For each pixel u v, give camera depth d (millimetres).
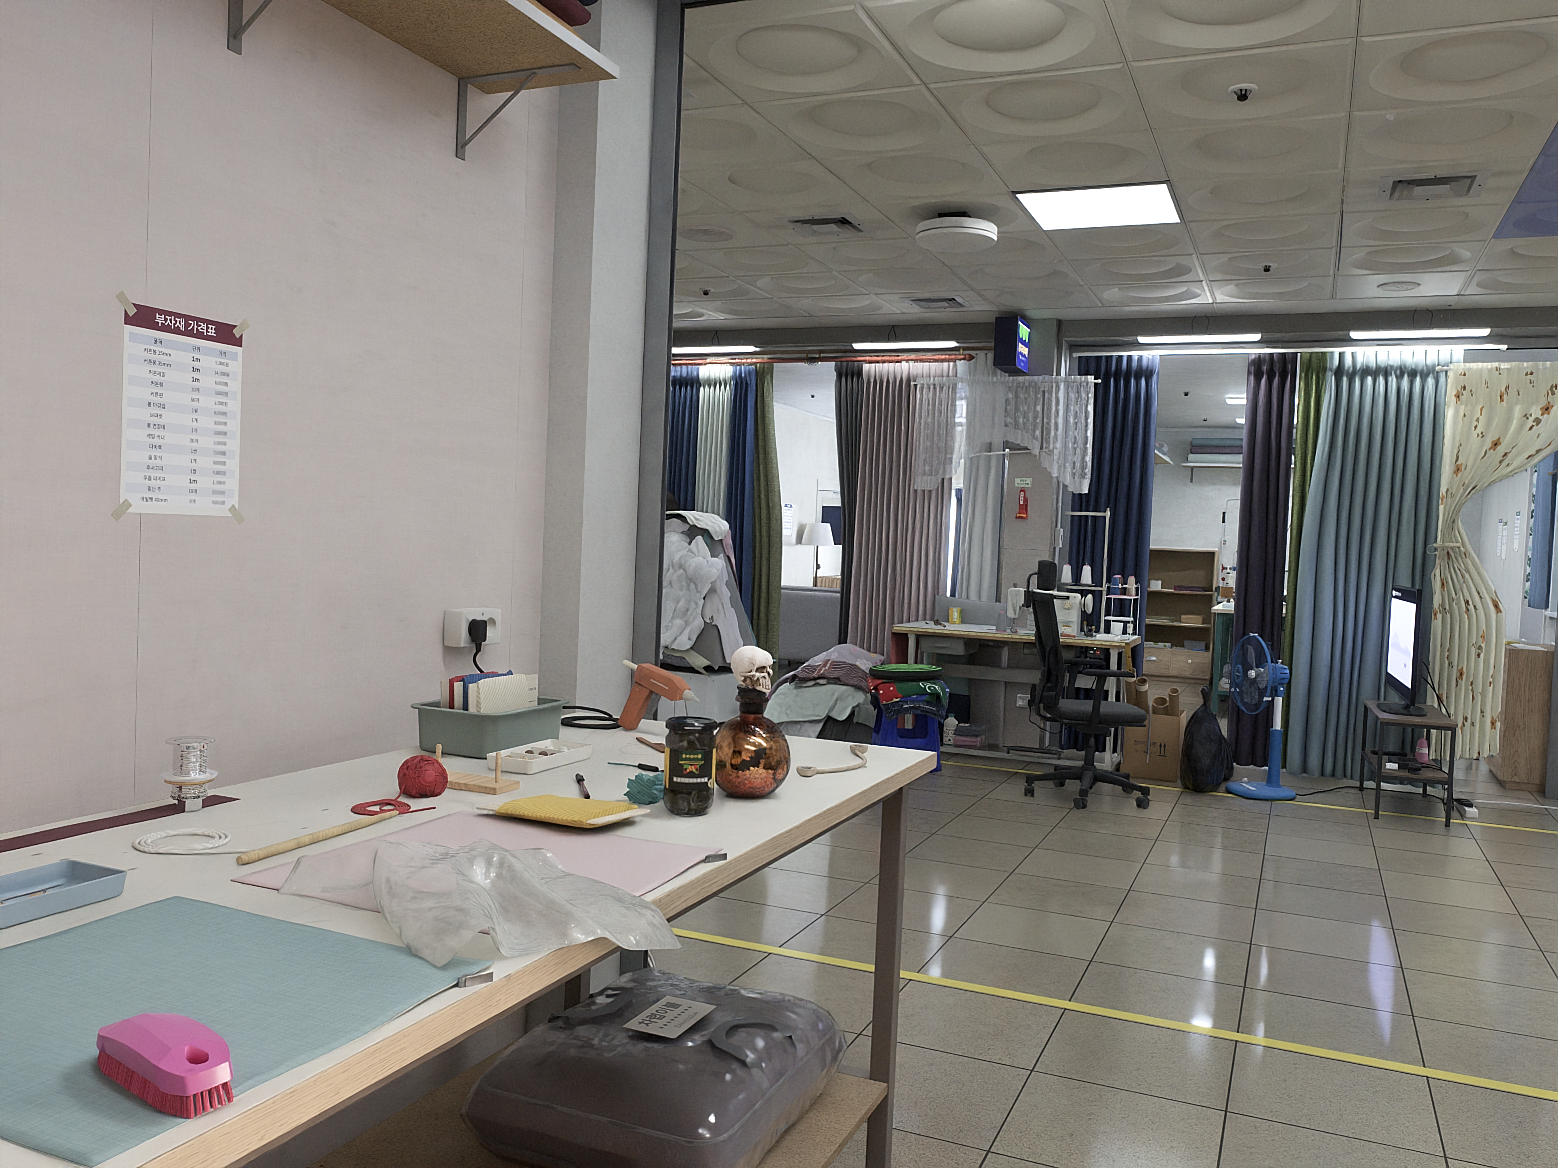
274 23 1951
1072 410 7747
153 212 1768
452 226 2375
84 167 1666
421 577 2347
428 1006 1010
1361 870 5013
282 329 2000
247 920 1198
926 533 7915
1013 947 3868
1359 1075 3014
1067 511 7770
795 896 4314
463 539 2458
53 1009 966
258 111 1931
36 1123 787
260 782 1825
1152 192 4772
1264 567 7264
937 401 7863
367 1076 926
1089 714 5970
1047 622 6095
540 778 1941
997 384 7561
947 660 7750
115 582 1744
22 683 1625
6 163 1568
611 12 2668
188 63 1809
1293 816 6004
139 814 1599
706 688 7576
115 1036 846
